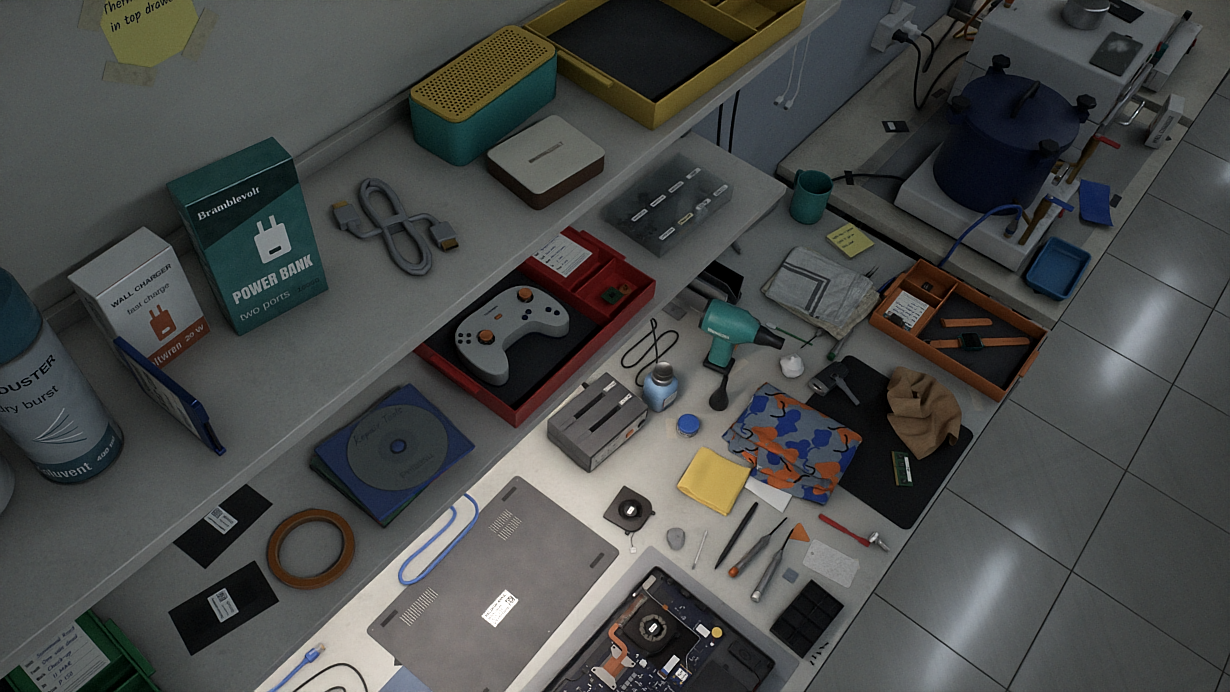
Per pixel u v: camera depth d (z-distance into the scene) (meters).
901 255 1.984
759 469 1.623
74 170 0.745
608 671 1.394
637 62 1.080
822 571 1.531
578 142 0.958
